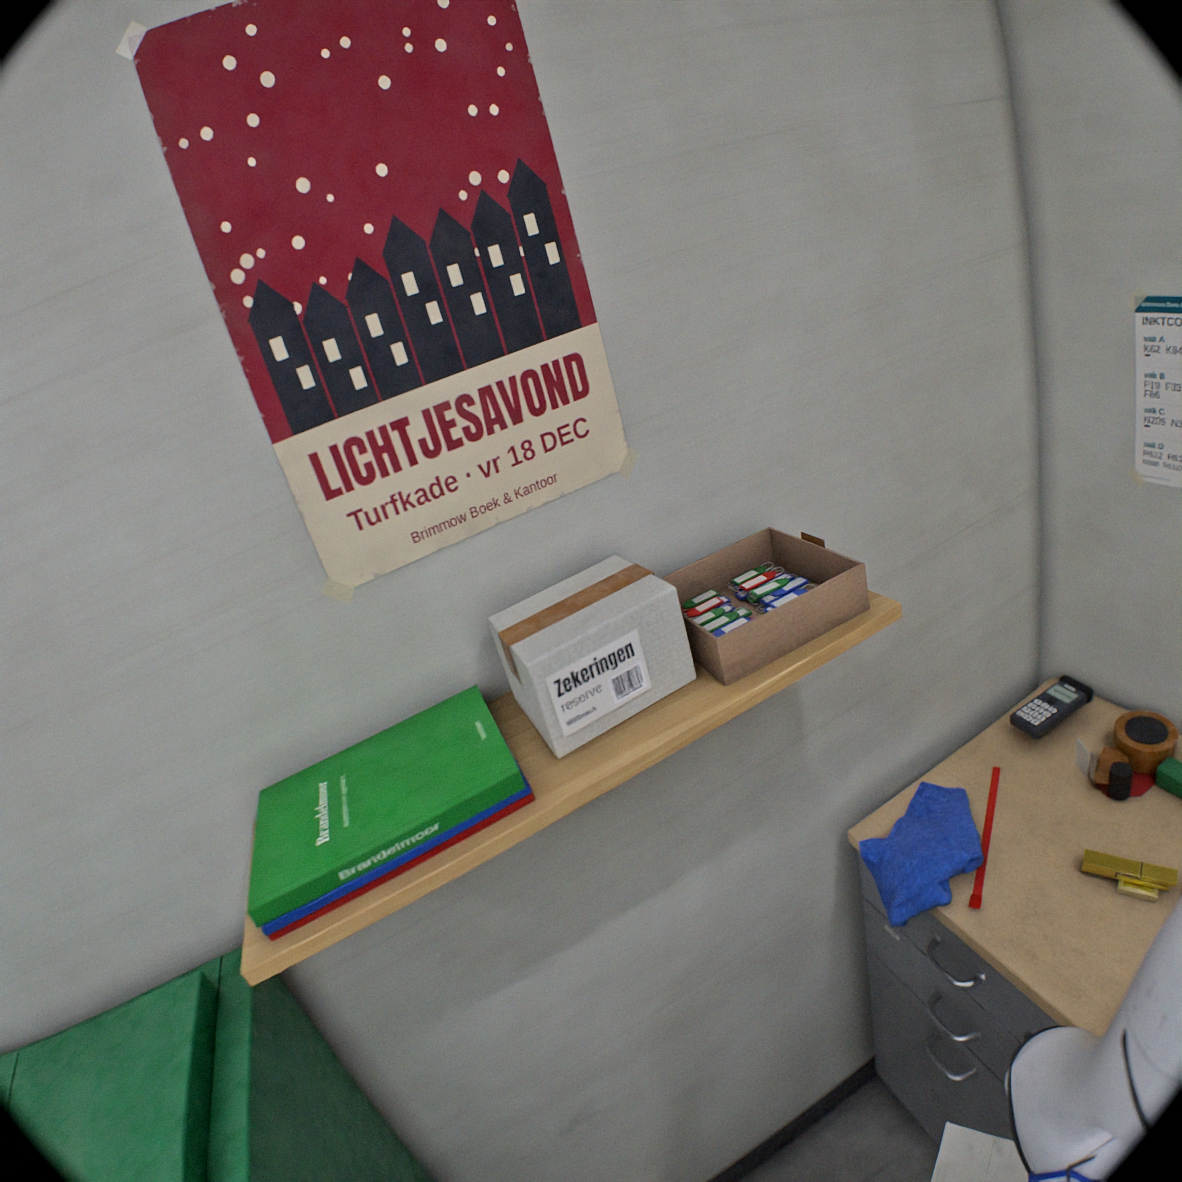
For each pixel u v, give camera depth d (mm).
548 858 1012
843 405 1015
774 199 883
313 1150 707
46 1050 679
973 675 1318
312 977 906
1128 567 1135
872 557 1119
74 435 642
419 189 713
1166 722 1091
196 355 671
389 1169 905
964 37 937
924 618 1212
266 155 646
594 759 731
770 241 896
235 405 698
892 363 1033
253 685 779
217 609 742
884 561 1133
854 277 965
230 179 639
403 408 767
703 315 886
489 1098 1099
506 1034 1073
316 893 630
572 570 905
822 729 1176
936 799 1200
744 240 881
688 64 790
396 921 936
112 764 734
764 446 976
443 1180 1113
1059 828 1059
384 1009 967
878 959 1316
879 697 1216
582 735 755
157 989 792
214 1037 708
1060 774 1152
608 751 736
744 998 1294
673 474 929
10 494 629
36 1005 756
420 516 806
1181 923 343
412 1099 1034
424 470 794
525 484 847
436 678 868
